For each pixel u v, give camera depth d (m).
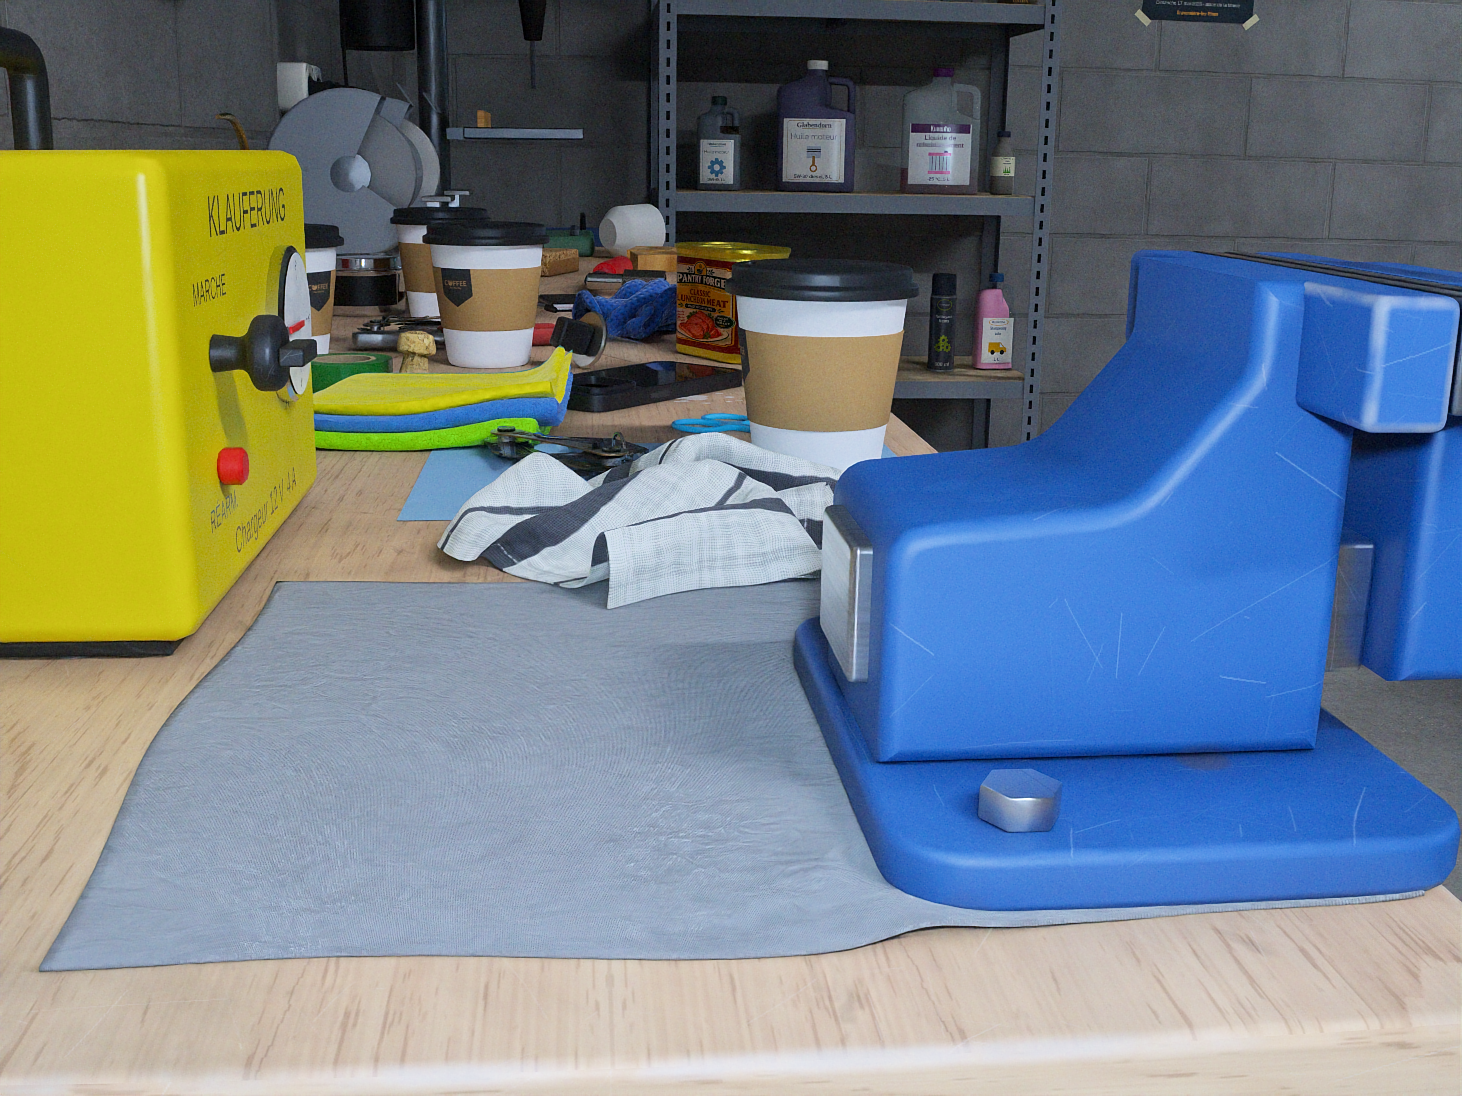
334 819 0.342
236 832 0.334
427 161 1.958
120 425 0.422
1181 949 0.291
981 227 3.866
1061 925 0.300
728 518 0.529
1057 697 0.340
